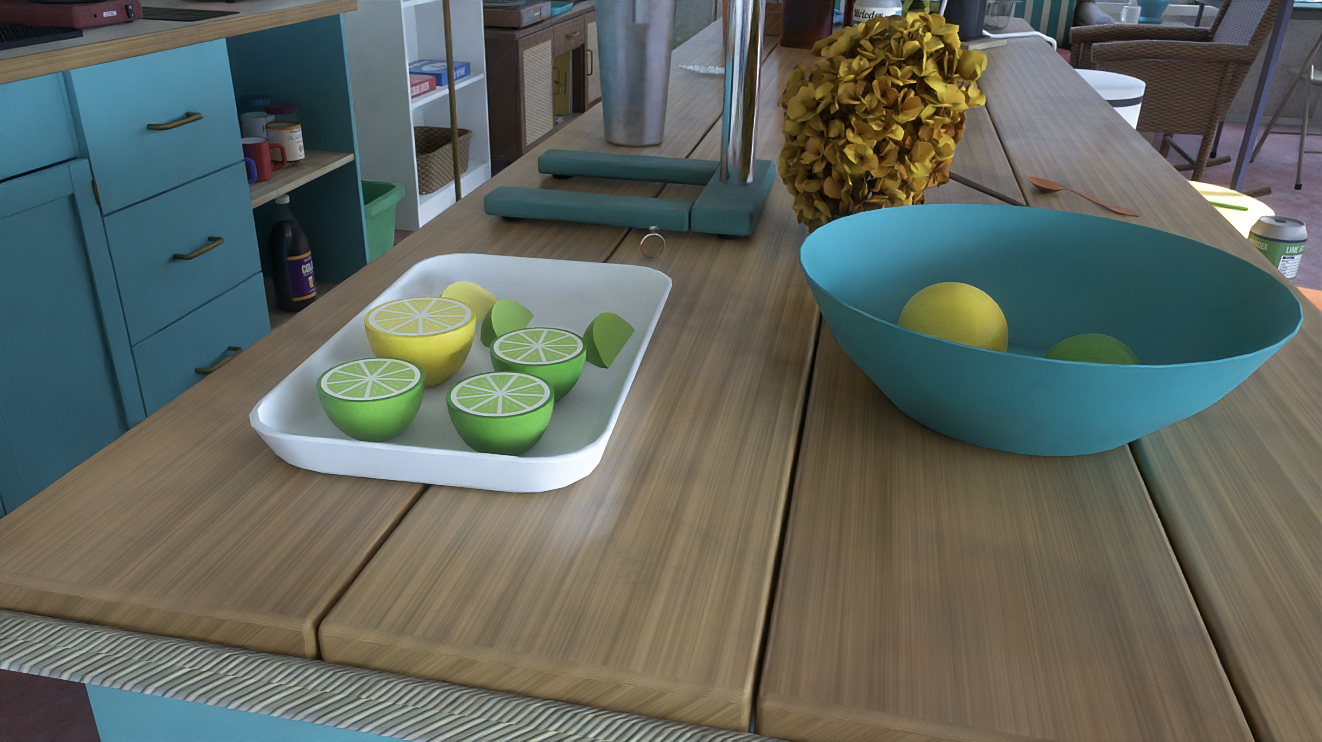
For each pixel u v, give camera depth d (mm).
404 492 460
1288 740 336
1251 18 4134
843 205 736
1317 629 388
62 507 445
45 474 1817
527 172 981
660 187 946
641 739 350
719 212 790
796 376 579
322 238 2931
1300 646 379
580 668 360
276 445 461
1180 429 531
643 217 803
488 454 443
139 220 1969
